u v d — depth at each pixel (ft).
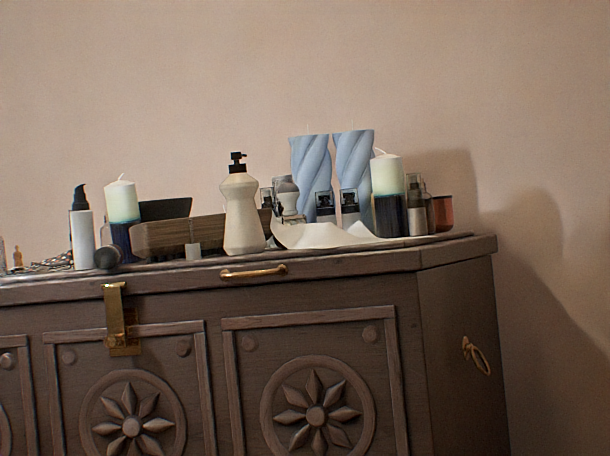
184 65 11.609
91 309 9.931
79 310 9.956
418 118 11.095
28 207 12.032
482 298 10.508
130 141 11.760
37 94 11.975
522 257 10.910
